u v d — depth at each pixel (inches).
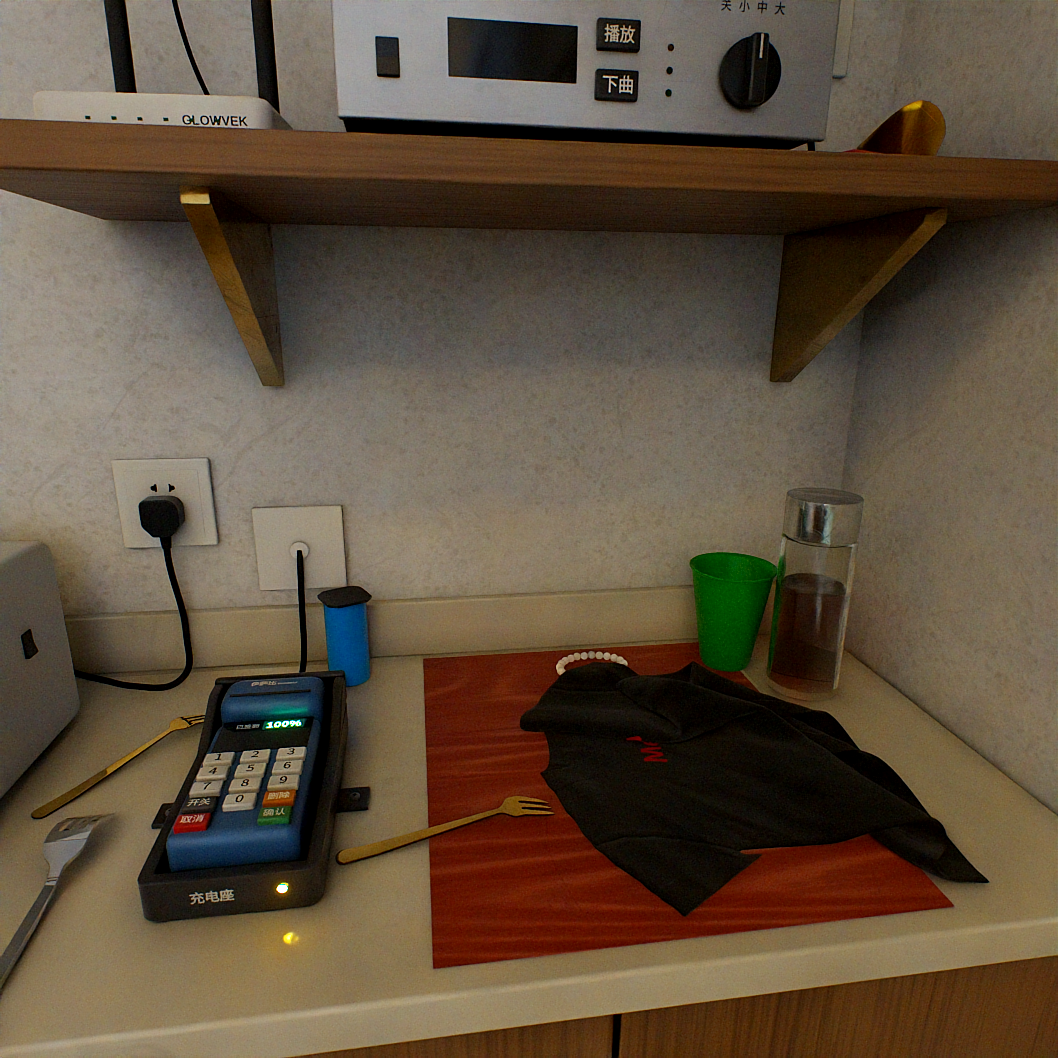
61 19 22.98
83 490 27.07
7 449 26.30
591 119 17.33
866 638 30.10
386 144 16.53
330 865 18.78
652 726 24.06
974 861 19.06
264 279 23.90
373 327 26.93
